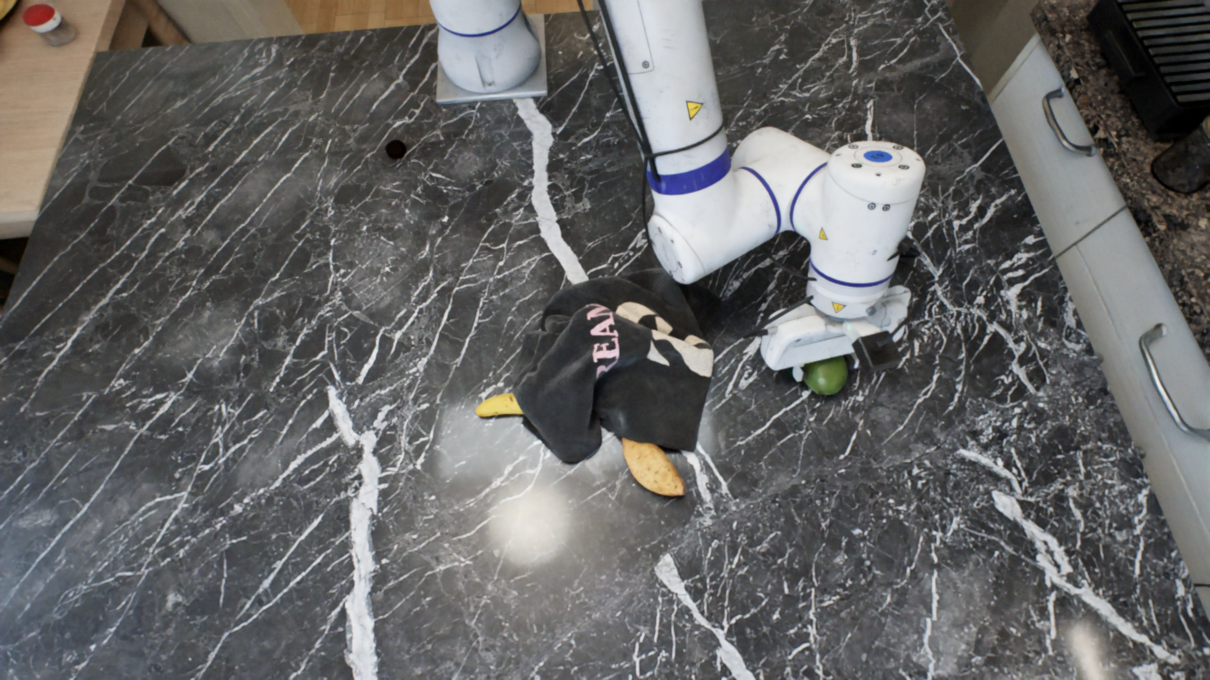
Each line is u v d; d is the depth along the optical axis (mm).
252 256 980
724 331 901
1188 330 804
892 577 760
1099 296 947
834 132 1043
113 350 921
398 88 1116
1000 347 877
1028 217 962
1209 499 797
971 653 724
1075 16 945
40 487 840
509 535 795
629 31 537
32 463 854
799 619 744
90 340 929
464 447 843
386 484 826
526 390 811
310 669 740
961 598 748
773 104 1072
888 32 1133
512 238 978
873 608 746
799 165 691
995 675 714
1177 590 743
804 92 1081
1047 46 955
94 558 800
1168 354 837
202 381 896
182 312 943
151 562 796
